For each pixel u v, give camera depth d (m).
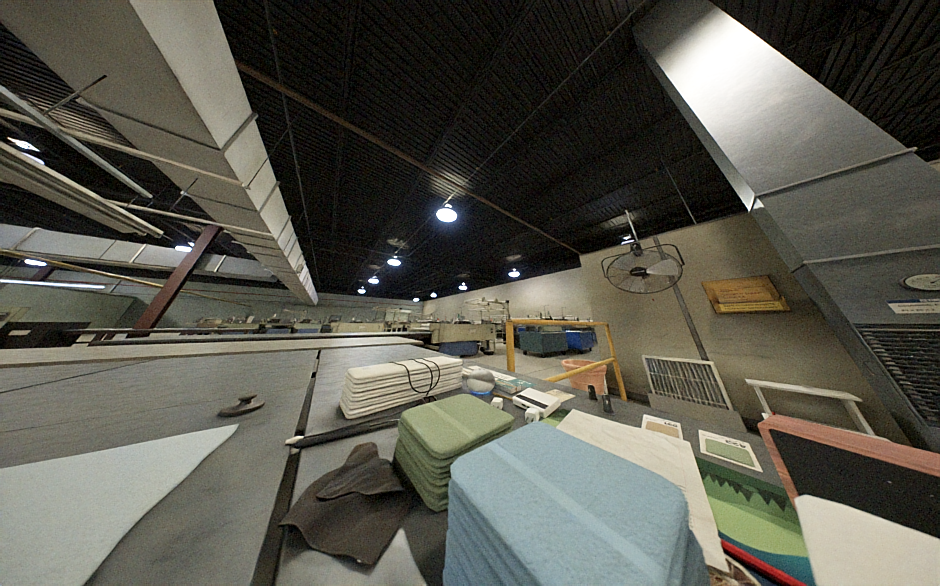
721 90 1.837
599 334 2.405
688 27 2.219
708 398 1.570
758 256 1.627
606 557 0.113
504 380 0.747
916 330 0.980
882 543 0.102
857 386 1.205
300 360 1.106
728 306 1.612
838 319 1.195
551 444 0.219
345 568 0.170
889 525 0.112
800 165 1.380
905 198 1.081
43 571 0.164
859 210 1.173
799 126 1.429
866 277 1.106
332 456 0.313
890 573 0.089
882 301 1.058
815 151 1.347
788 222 1.356
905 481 0.176
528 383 0.711
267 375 0.787
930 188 1.040
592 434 0.381
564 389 0.649
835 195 1.246
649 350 2.004
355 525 0.205
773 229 1.470
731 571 0.167
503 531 0.128
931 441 0.926
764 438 0.244
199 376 0.764
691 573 0.127
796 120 1.447
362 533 0.194
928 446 0.955
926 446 0.967
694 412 1.551
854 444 0.200
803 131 1.409
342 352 1.421
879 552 0.098
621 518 0.137
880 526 0.111
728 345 1.626
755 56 1.715
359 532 0.196
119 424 0.404
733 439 0.369
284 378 0.747
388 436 0.370
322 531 0.197
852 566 0.092
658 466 0.296
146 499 0.230
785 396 1.376
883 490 0.184
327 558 0.177
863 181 1.187
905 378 0.996
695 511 0.224
